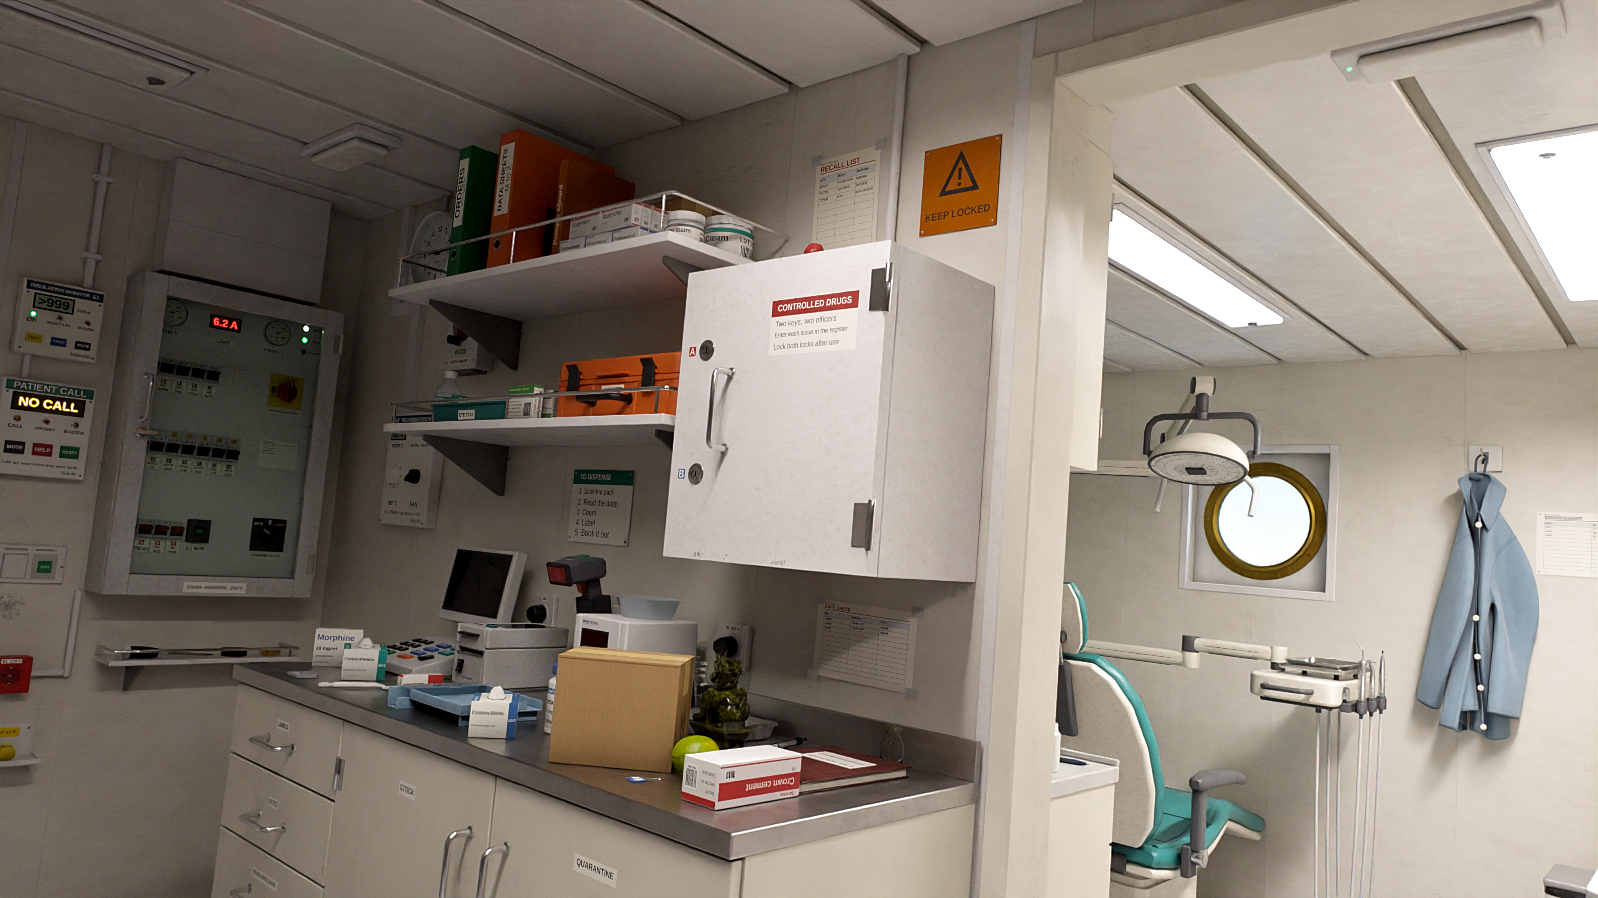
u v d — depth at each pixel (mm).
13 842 2537
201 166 2762
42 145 2580
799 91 2030
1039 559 1606
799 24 1774
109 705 2685
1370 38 1448
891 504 1477
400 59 2036
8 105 2455
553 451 2419
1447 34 1602
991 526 1629
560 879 1405
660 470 2165
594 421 1877
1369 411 3965
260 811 2017
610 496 2255
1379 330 3527
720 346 1683
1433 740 3703
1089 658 3116
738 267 1678
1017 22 1715
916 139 1825
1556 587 3525
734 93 2068
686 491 1695
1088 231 1942
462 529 2634
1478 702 3528
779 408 1581
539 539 2414
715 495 1649
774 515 1561
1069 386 1678
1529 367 3649
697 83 2036
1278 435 4171
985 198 1711
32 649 2565
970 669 1628
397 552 2834
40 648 2577
